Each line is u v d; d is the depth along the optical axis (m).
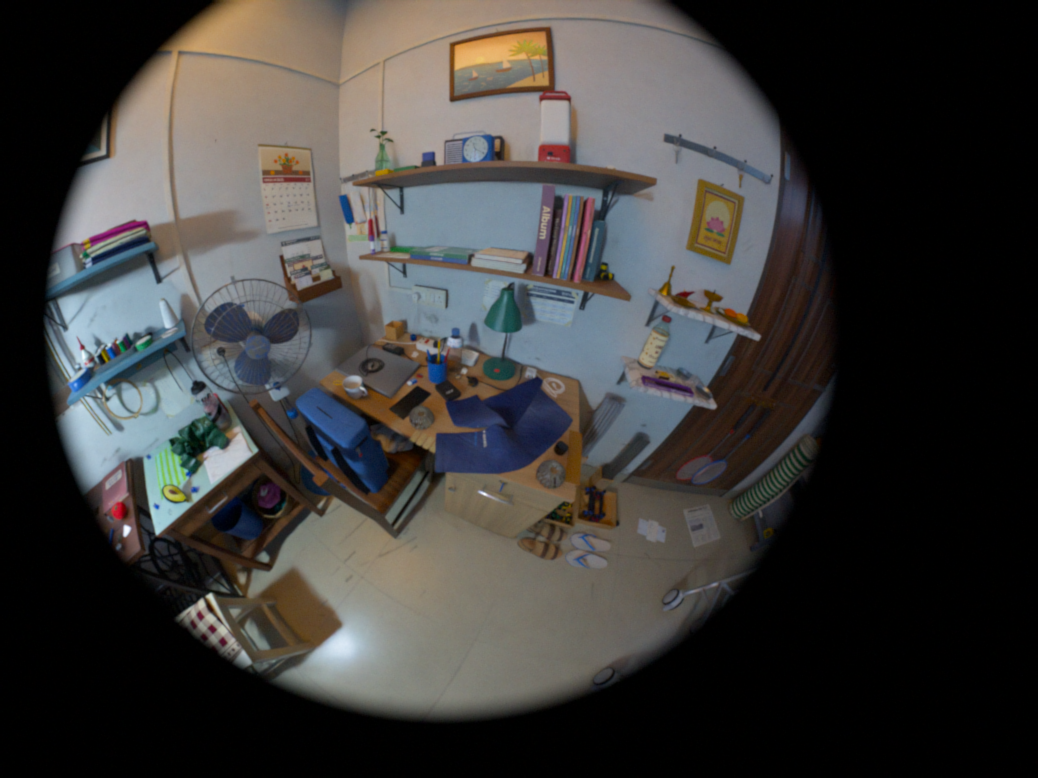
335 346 1.307
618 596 0.391
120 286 0.268
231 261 0.655
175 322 0.452
